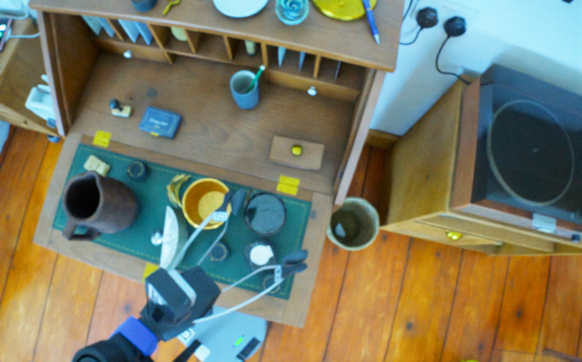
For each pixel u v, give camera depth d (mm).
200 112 857
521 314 1469
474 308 1478
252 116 857
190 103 863
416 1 710
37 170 1590
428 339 1448
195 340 1273
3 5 1080
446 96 975
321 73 800
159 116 836
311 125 854
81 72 837
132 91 869
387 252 1534
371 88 630
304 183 822
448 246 1543
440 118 991
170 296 325
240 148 838
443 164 894
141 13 603
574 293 1489
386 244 1542
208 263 778
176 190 800
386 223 1332
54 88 750
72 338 1415
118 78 877
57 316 1436
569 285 1499
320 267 1516
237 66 887
